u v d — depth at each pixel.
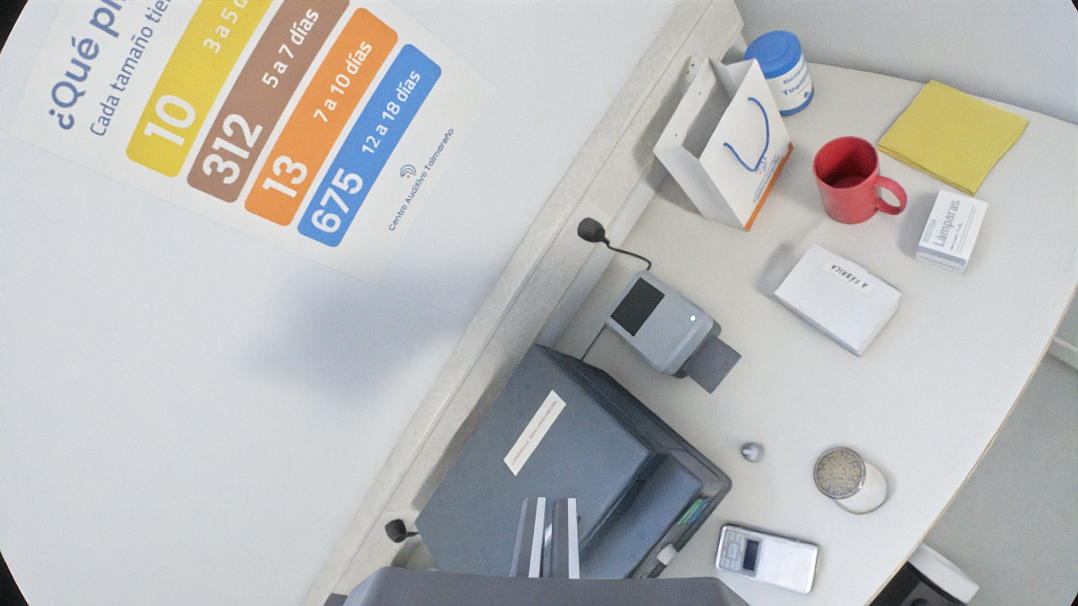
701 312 0.581
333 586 0.723
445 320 0.663
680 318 0.597
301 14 0.377
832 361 0.526
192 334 0.455
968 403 0.411
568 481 0.508
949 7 0.412
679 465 0.481
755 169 0.572
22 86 0.261
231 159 0.403
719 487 0.502
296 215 0.469
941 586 0.779
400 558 0.881
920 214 0.501
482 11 0.479
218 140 0.387
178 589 0.583
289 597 0.743
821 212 0.591
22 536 0.395
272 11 0.361
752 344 0.601
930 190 0.499
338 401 0.617
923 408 0.442
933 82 0.518
